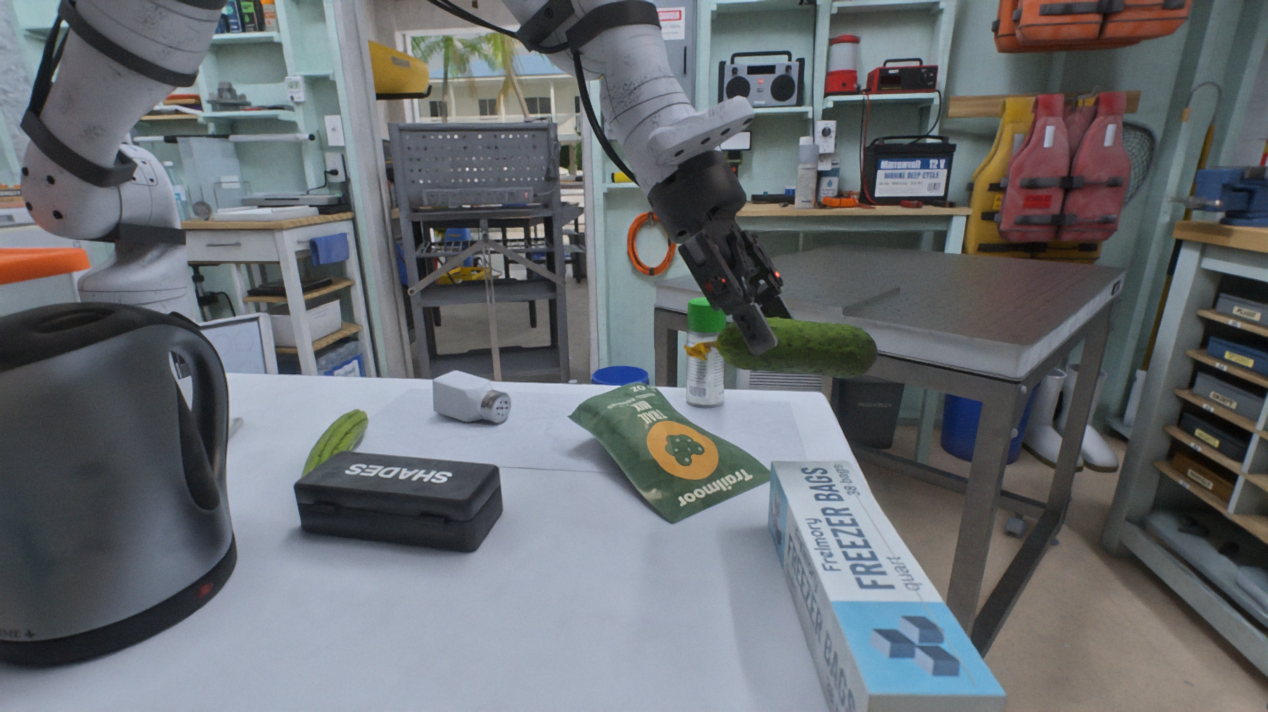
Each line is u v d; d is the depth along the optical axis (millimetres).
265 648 408
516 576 475
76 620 389
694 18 2107
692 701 362
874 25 2121
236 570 488
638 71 494
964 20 2079
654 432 633
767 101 2124
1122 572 1582
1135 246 2222
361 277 2697
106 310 416
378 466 548
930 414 2095
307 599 454
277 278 2756
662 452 607
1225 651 1325
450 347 3669
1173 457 1555
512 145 2432
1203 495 1384
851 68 2074
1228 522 1549
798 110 2096
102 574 392
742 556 494
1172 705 1197
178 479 429
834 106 2219
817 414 768
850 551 393
